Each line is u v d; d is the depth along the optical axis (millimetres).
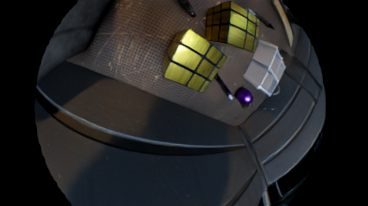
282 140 158
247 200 73
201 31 104
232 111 261
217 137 189
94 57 87
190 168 95
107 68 109
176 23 91
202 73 94
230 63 148
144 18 77
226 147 185
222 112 251
